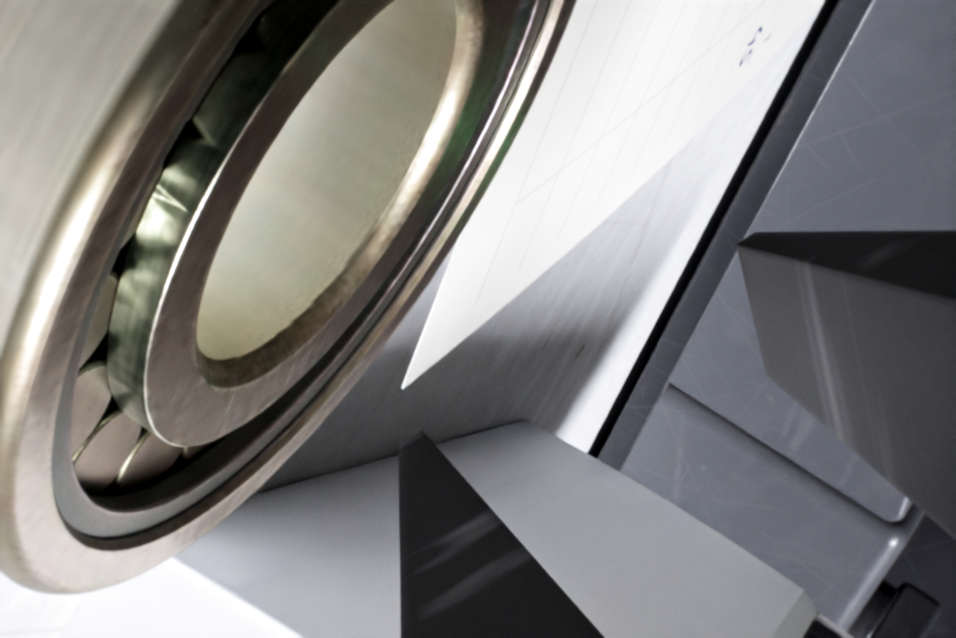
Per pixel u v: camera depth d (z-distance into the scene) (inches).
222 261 6.54
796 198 17.55
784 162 17.46
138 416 5.62
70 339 4.77
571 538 12.42
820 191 17.41
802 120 17.22
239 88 4.99
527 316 13.49
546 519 12.57
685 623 11.97
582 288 14.66
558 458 14.66
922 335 3.96
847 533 18.64
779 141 17.40
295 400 6.92
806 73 17.03
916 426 4.17
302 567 9.17
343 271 6.57
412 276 7.24
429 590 3.56
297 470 10.52
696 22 9.99
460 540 3.69
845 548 18.72
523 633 3.33
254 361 6.22
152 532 6.25
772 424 18.57
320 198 6.66
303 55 5.04
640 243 15.73
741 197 17.79
